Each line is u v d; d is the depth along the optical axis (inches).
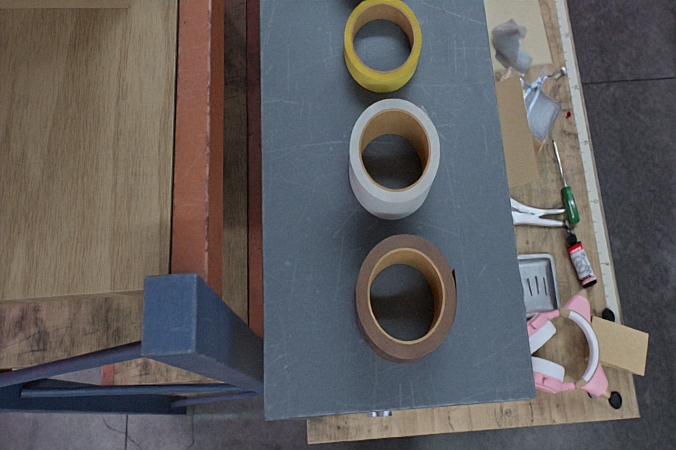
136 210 21.26
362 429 52.29
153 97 22.49
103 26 23.33
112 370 59.78
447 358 21.37
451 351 21.44
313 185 23.15
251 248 40.53
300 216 22.80
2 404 39.21
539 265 56.29
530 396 21.02
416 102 24.17
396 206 21.35
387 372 21.22
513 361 21.35
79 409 50.87
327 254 22.40
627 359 51.65
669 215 95.32
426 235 22.62
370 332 19.74
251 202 41.44
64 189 21.46
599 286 55.93
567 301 55.52
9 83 22.62
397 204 21.15
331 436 52.12
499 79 61.89
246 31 45.31
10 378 31.46
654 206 95.73
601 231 57.40
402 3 24.37
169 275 18.22
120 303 39.36
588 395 53.13
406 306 21.87
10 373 31.65
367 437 52.11
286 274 22.18
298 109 24.05
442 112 24.05
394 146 23.63
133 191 21.45
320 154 23.51
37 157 21.79
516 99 52.71
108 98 22.47
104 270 20.65
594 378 50.62
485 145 23.66
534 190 58.54
